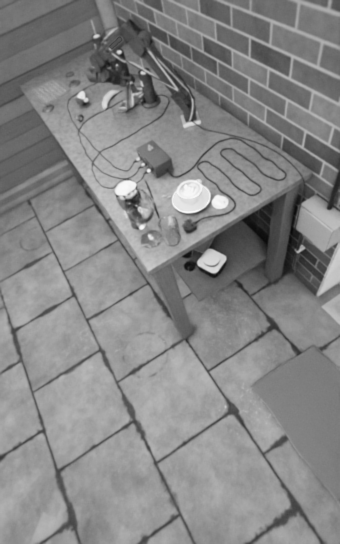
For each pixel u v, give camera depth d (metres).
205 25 1.387
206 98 1.612
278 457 1.456
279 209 1.401
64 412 1.753
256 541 1.324
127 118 1.658
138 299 2.026
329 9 0.889
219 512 1.397
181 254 1.174
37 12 1.934
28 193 2.702
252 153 1.346
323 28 0.933
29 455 1.674
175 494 1.461
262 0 1.065
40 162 2.578
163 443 1.579
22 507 1.557
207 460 1.506
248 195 1.232
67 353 1.931
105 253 2.273
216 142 1.416
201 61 1.557
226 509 1.398
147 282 2.077
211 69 1.521
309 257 1.651
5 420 1.796
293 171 1.250
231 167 1.328
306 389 1.570
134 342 1.883
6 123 2.264
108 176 1.452
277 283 1.896
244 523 1.362
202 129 1.492
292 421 1.509
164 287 1.324
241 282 1.946
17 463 1.666
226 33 1.300
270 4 1.046
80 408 1.747
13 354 2.001
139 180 1.379
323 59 0.986
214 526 1.376
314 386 1.570
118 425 1.664
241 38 1.242
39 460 1.652
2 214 2.711
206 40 1.436
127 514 1.460
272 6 1.044
